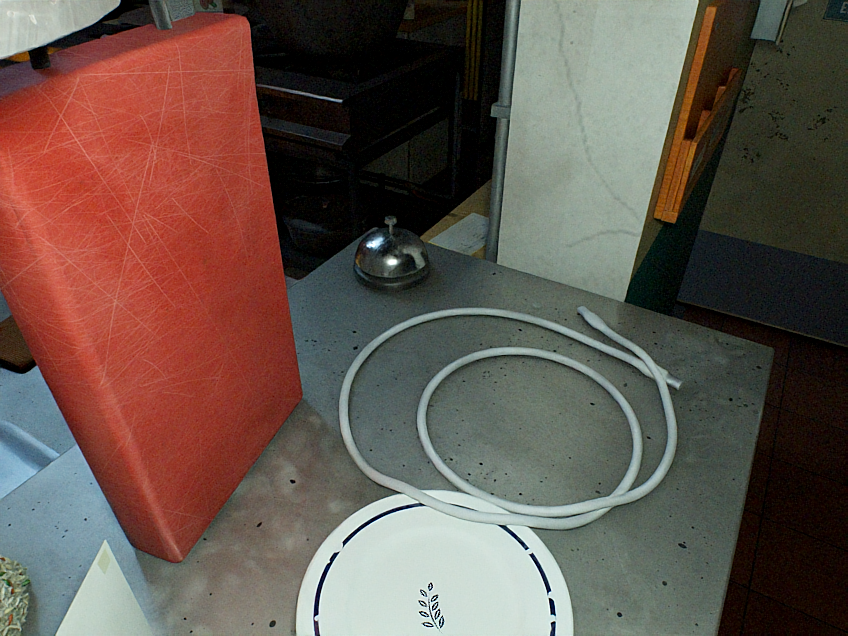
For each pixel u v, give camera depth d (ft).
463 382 1.760
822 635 4.642
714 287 7.772
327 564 1.247
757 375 1.788
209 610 1.214
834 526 5.432
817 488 5.772
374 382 1.758
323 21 6.790
